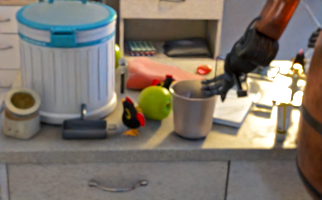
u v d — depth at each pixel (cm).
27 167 140.5
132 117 142.8
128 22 365.9
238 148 141.8
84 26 138.4
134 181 145.3
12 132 141.2
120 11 325.8
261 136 147.8
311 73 103.2
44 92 145.3
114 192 146.2
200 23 370.6
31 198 144.7
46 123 149.5
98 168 142.5
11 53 321.9
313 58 103.6
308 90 104.0
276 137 145.9
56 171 141.8
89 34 139.6
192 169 145.3
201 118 140.6
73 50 139.9
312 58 104.4
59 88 143.9
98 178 143.9
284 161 146.7
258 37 117.0
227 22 373.3
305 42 384.8
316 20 343.3
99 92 148.8
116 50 179.6
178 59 344.4
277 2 116.0
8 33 317.8
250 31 119.1
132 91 170.4
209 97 148.1
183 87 148.6
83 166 141.9
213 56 349.5
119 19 346.1
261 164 146.5
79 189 144.8
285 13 116.2
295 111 162.5
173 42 362.3
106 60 147.7
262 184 149.3
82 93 145.8
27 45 142.5
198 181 147.1
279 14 116.0
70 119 147.3
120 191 142.0
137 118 143.1
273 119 157.2
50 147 138.2
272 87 177.6
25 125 139.4
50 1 152.2
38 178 142.2
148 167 143.8
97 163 141.9
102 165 142.3
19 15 143.9
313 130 102.3
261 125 153.6
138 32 369.5
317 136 101.3
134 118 142.9
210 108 140.4
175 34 372.4
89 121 146.7
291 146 143.7
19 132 140.3
